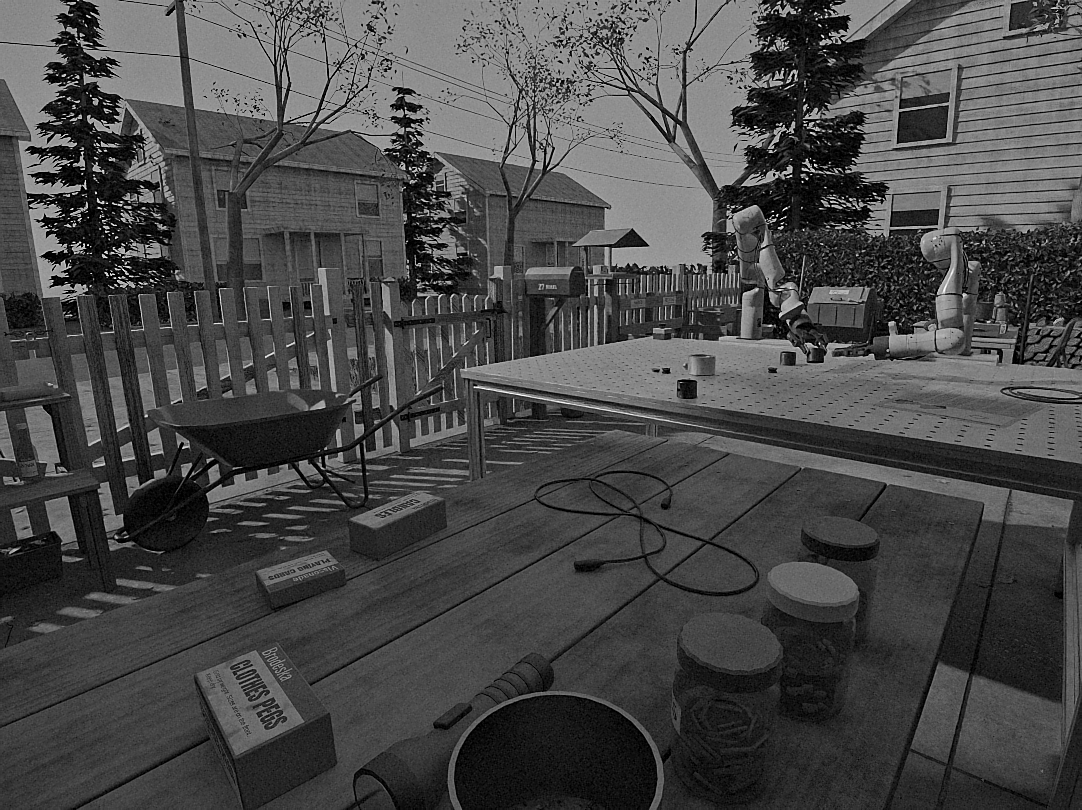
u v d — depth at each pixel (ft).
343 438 12.064
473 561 2.517
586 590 2.272
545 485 3.383
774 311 25.025
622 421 15.171
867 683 1.709
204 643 1.951
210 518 9.423
